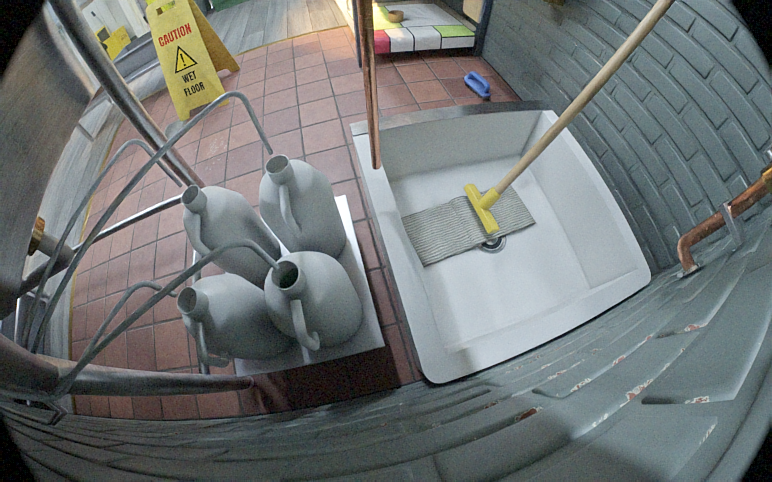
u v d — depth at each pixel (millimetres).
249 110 308
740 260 143
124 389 239
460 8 1191
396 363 672
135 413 572
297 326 340
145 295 737
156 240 822
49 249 270
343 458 174
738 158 267
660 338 156
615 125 645
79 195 952
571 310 468
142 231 838
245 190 888
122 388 236
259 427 390
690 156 415
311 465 166
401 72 1143
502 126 726
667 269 556
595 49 586
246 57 1295
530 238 748
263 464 180
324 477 146
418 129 671
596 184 587
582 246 685
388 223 545
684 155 434
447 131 701
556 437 102
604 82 361
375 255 788
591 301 472
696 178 416
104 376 210
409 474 124
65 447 123
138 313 187
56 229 871
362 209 847
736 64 174
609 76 347
